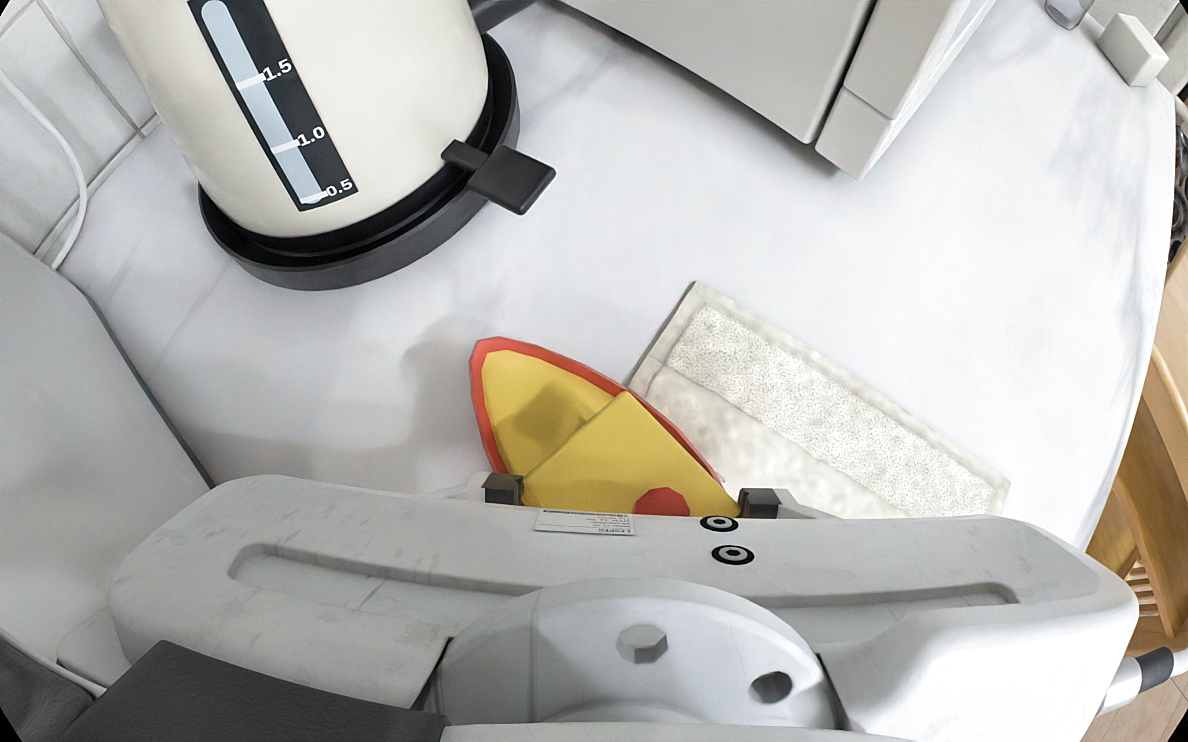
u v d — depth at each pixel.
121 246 0.285
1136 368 0.255
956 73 0.323
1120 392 0.250
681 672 0.070
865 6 0.191
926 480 0.237
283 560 0.099
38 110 0.207
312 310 0.268
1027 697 0.060
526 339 0.262
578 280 0.271
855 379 0.252
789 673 0.070
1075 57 0.346
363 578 0.098
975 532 0.116
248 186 0.210
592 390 0.219
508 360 0.218
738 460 0.242
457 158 0.245
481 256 0.275
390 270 0.269
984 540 0.112
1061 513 0.231
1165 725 0.836
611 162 0.292
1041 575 0.090
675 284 0.270
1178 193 1.020
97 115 0.276
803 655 0.070
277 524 0.109
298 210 0.225
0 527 0.089
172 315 0.269
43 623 0.097
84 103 0.260
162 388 0.255
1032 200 0.290
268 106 0.175
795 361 0.255
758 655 0.069
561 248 0.276
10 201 0.245
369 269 0.261
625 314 0.265
